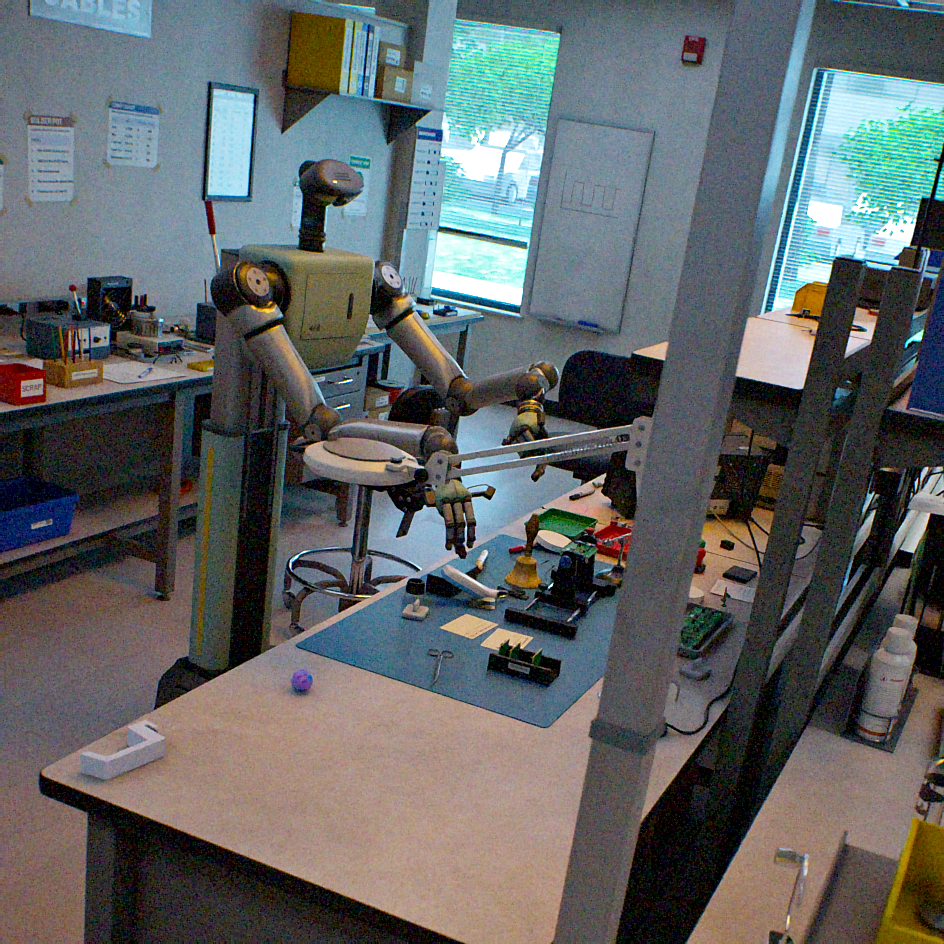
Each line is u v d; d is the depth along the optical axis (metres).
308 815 1.737
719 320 1.095
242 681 2.096
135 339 4.349
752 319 2.922
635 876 2.858
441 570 2.559
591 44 7.583
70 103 4.329
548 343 8.228
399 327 3.162
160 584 4.420
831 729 2.276
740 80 1.033
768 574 2.192
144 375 4.068
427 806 1.808
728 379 1.133
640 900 2.770
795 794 2.016
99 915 1.835
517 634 2.467
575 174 7.832
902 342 2.005
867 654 2.668
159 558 4.388
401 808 1.792
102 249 4.667
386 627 2.402
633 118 7.609
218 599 3.277
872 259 4.275
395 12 6.205
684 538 1.165
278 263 2.840
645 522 1.175
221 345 3.067
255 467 3.218
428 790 1.851
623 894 1.353
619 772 1.262
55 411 3.597
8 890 2.789
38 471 4.529
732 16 1.022
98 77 4.414
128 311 4.535
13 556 4.090
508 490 6.482
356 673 2.193
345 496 5.463
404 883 1.619
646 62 7.487
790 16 1.005
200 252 5.194
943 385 2.012
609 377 5.203
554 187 7.907
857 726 2.260
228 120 5.118
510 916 1.587
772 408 2.128
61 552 4.278
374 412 6.170
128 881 1.841
